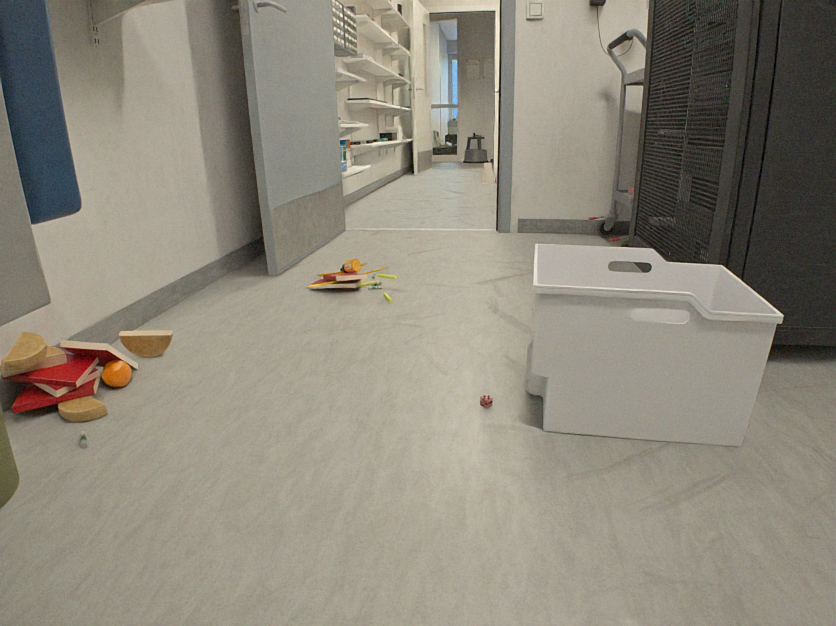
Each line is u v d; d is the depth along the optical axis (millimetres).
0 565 624
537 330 870
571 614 574
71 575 621
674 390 856
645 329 826
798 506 713
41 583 603
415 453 895
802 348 1252
